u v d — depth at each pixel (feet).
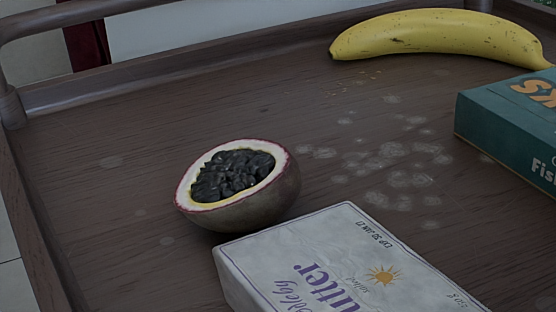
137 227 1.080
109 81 1.527
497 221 1.024
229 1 2.128
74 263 1.008
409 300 0.729
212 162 1.054
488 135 1.157
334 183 1.152
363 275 0.773
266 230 0.860
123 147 1.317
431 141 1.251
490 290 0.891
